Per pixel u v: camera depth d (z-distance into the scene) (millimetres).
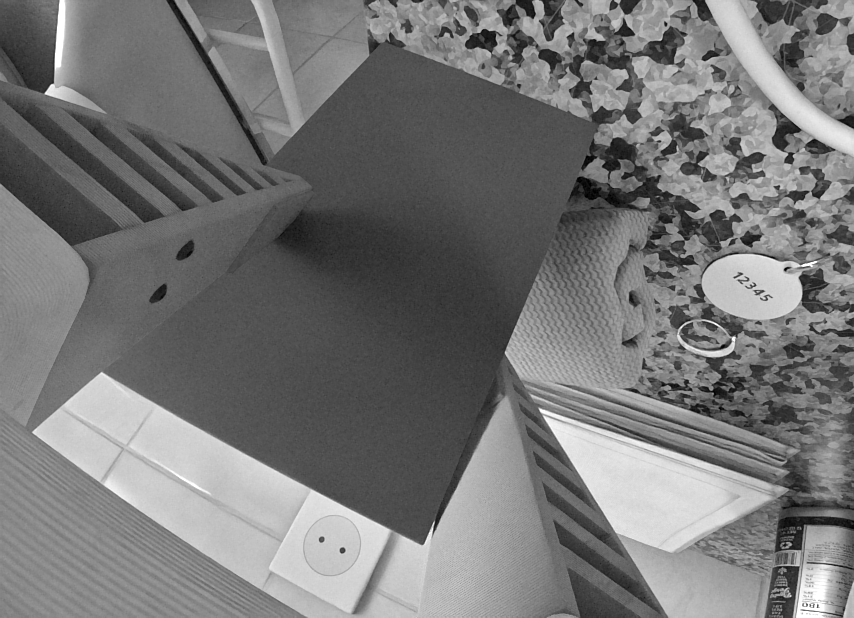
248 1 972
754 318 166
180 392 87
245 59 841
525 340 144
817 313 155
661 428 242
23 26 242
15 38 255
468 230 113
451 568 71
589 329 130
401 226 111
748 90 112
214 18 936
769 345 177
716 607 385
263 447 84
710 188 138
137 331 62
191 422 85
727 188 135
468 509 78
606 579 63
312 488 82
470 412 92
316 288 101
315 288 101
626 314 142
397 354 96
